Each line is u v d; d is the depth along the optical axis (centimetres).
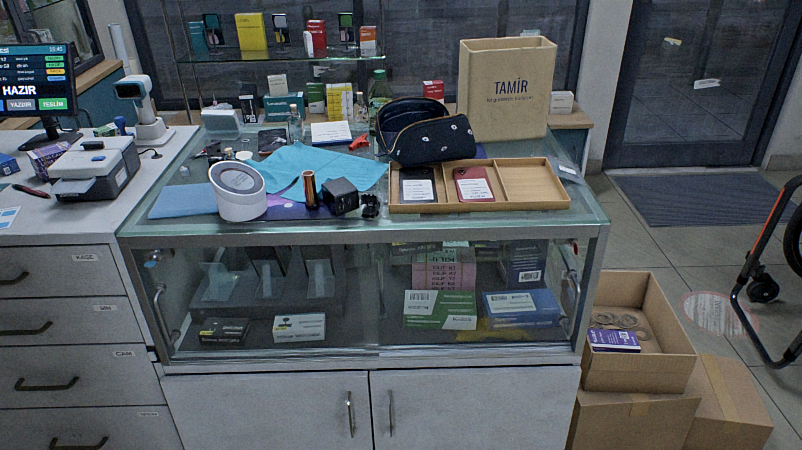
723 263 247.4
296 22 720.9
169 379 123.4
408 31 660.5
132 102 256.7
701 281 236.6
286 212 108.0
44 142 141.1
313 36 267.9
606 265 248.2
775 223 196.9
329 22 715.5
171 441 137.3
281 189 116.0
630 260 251.0
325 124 146.4
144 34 287.6
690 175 321.3
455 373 123.0
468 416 130.5
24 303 113.0
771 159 320.1
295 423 131.2
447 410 129.3
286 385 124.1
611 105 302.3
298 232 104.4
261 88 482.8
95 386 126.4
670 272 242.5
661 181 315.7
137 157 126.1
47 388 121.8
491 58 124.9
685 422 152.3
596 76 293.5
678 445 157.8
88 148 118.1
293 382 123.6
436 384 124.5
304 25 428.5
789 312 218.5
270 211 108.5
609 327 170.3
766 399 182.3
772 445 167.5
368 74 510.8
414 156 117.6
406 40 622.0
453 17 723.5
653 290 168.1
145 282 111.9
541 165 123.5
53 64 130.2
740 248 257.1
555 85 470.7
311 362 123.0
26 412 130.9
